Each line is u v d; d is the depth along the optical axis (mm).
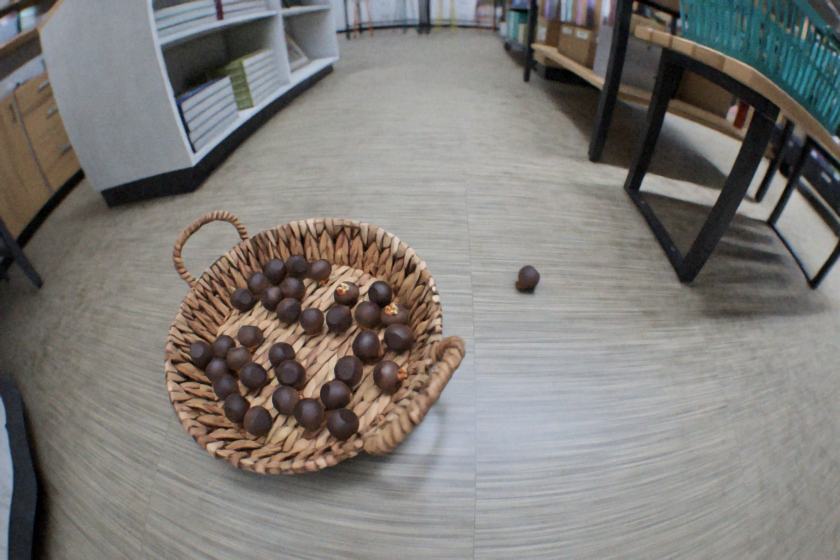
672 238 623
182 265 417
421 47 2572
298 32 1618
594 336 459
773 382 343
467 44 2813
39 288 547
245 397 391
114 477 270
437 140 925
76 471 247
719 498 246
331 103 1268
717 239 436
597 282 534
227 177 846
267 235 517
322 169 822
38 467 207
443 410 394
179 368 355
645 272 549
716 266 560
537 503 304
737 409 332
